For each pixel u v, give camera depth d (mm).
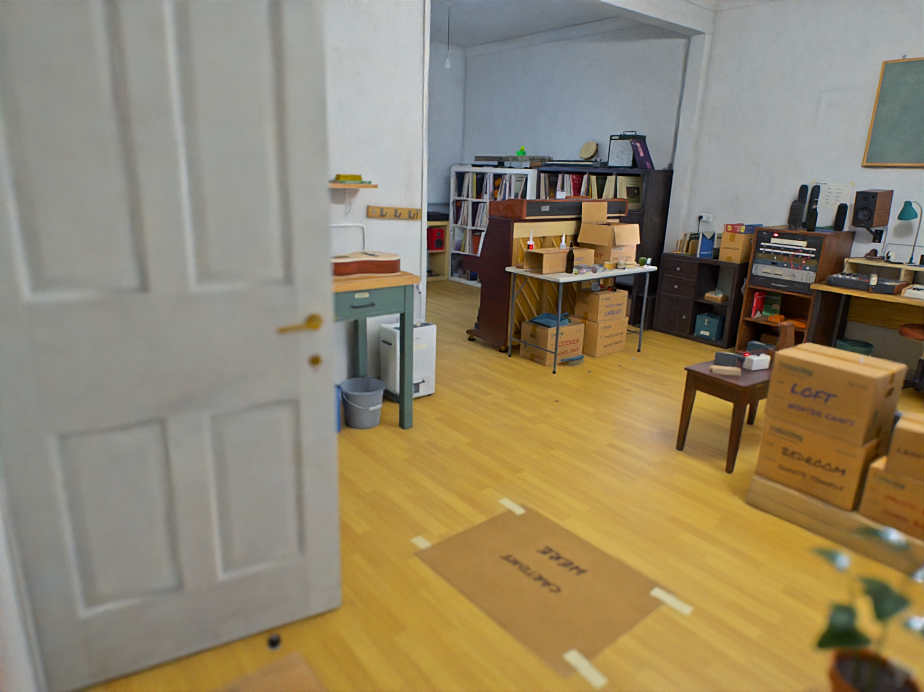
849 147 4753
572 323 4884
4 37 1286
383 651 1910
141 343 1564
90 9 1340
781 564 2409
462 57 8075
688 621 2083
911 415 2464
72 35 1337
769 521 2708
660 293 5820
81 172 1411
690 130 5649
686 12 5167
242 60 1508
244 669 1824
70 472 1572
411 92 3723
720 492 2942
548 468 3120
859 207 4540
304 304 1741
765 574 2345
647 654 1934
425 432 3493
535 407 3917
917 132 4348
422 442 3365
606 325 5001
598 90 6514
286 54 1547
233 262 1623
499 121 7771
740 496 2911
